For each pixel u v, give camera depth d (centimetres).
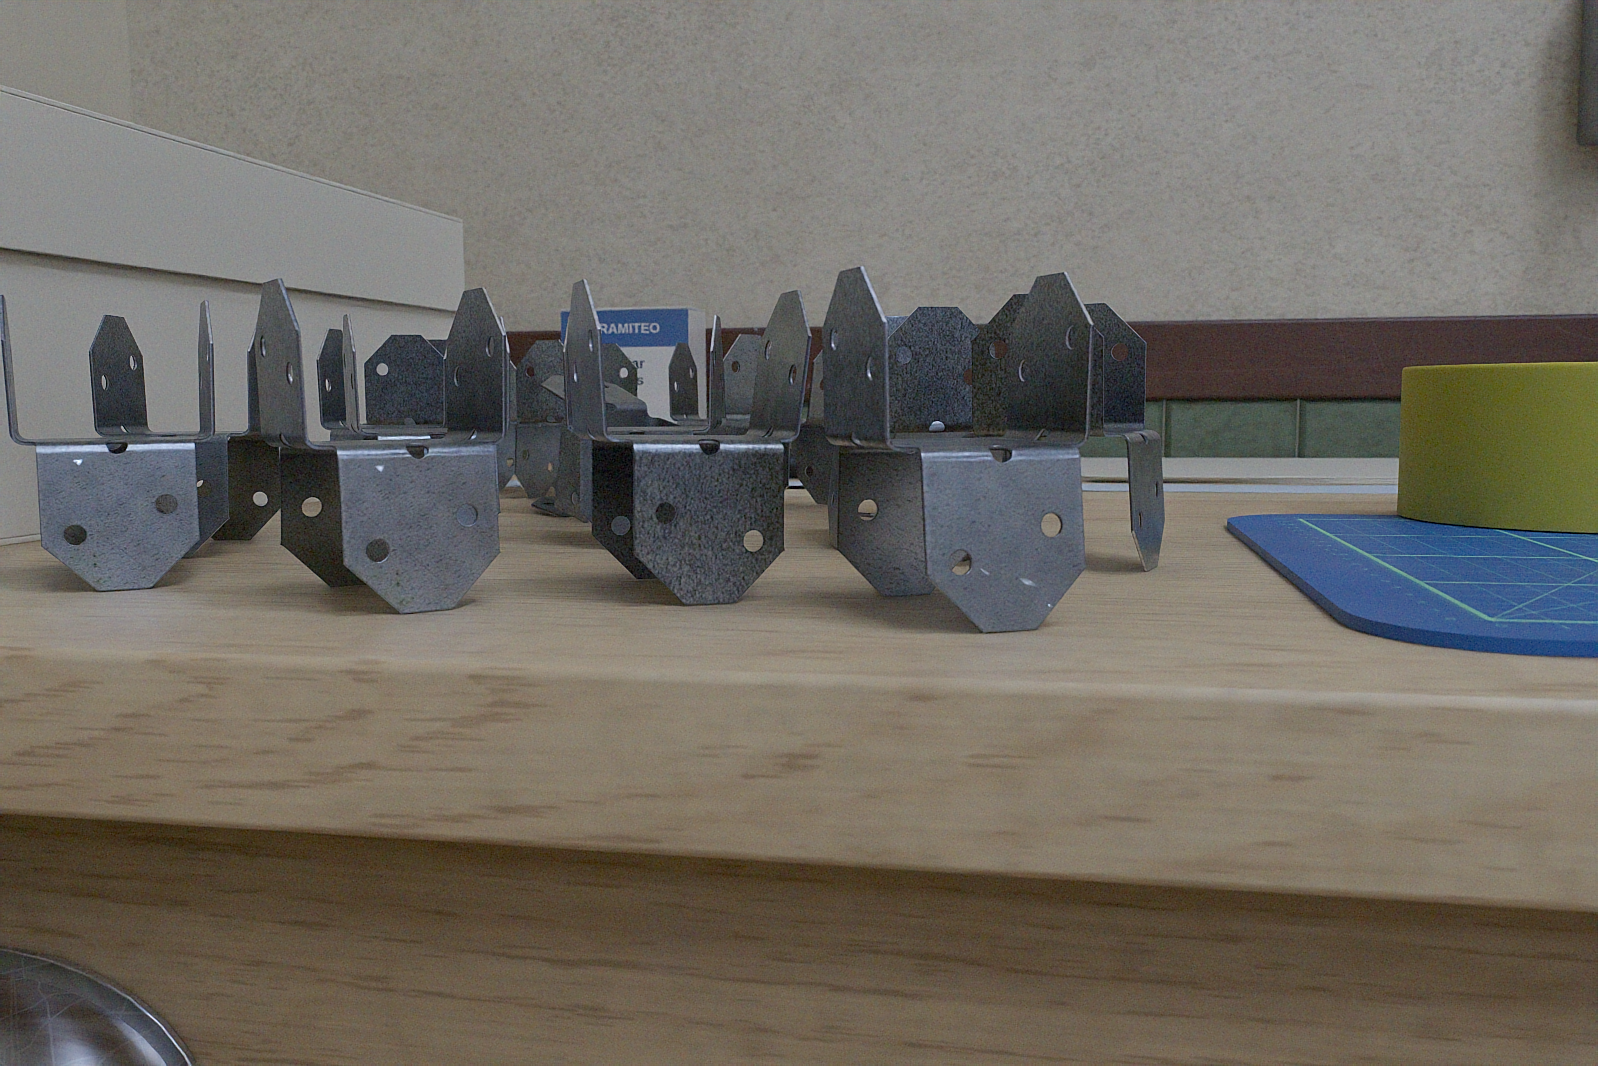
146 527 30.5
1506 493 39.2
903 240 89.4
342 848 26.2
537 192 93.9
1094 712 19.8
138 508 30.4
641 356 85.8
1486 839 18.9
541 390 55.2
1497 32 81.4
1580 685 19.6
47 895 27.6
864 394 24.9
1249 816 19.5
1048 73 86.6
